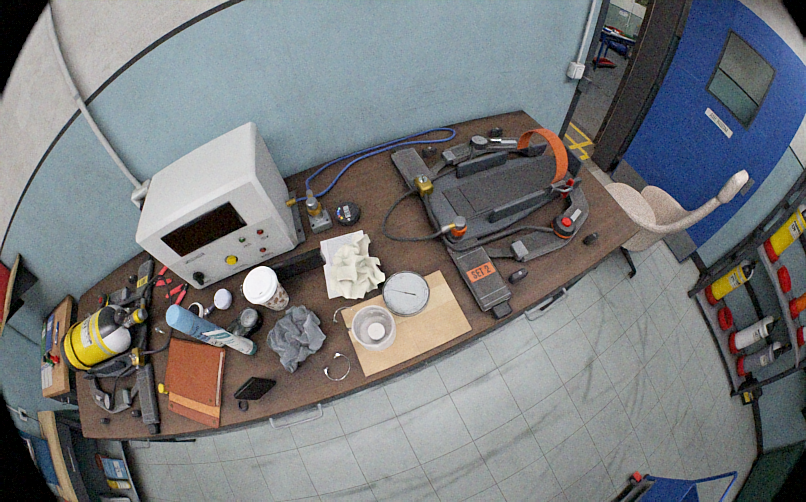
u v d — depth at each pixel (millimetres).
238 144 546
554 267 695
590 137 2443
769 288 766
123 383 465
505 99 1022
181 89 464
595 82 3346
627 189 1486
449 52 756
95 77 237
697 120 1048
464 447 1133
